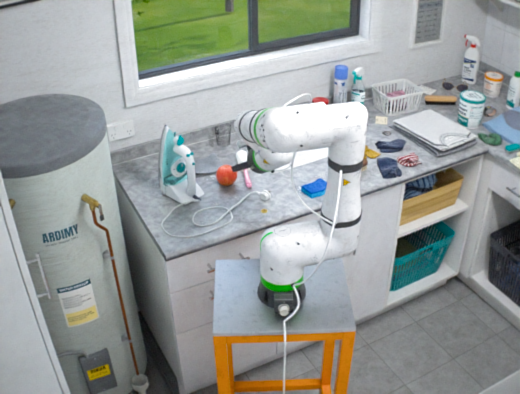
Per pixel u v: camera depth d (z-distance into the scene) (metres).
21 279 1.252
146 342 2.869
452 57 3.312
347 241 1.841
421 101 3.100
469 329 2.935
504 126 2.821
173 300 2.243
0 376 1.346
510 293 2.905
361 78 2.937
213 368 2.541
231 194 2.410
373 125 2.879
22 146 1.890
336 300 1.932
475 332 2.915
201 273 2.243
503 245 3.028
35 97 2.209
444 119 2.816
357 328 2.984
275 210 2.315
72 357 2.291
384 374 2.724
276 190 2.429
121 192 2.531
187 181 2.403
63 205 1.951
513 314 2.849
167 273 2.167
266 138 1.611
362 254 2.638
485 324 2.957
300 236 1.823
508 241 3.038
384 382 2.683
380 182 2.464
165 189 2.398
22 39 2.188
